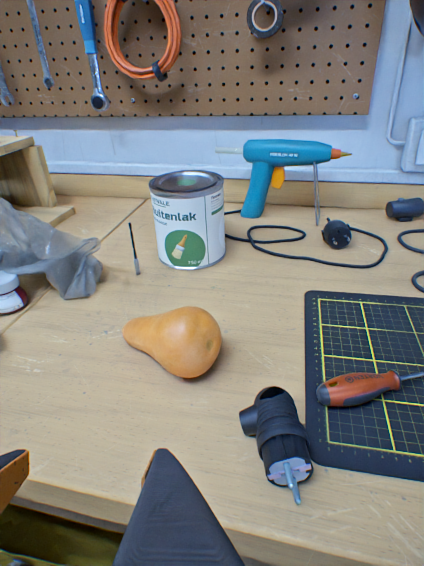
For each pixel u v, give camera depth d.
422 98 0.629
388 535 0.249
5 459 0.136
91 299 0.501
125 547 0.085
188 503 0.103
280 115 0.673
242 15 0.610
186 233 0.525
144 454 0.306
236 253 0.593
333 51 0.606
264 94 0.662
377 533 0.250
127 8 0.645
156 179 0.549
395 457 0.291
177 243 0.536
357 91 0.626
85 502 0.293
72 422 0.336
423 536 0.248
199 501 0.105
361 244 0.600
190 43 0.649
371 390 0.323
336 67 0.616
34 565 0.578
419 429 0.311
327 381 0.331
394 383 0.333
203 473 0.291
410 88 0.626
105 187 0.835
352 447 0.300
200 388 0.363
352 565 0.245
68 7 0.666
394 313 0.442
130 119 0.766
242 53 0.638
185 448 0.309
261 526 0.257
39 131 0.829
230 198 0.778
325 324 0.430
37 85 0.752
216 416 0.335
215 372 0.380
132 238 0.521
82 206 0.803
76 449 0.313
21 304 0.483
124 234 0.672
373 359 0.381
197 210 0.511
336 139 0.693
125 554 0.082
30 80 0.750
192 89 0.686
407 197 0.693
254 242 0.618
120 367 0.391
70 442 0.319
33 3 0.649
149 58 0.677
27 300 0.495
